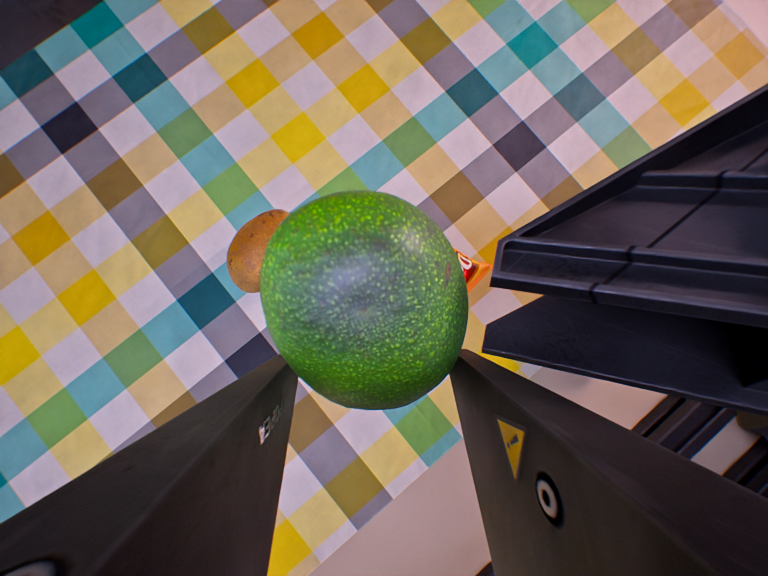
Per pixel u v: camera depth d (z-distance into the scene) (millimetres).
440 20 435
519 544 67
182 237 400
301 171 412
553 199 417
